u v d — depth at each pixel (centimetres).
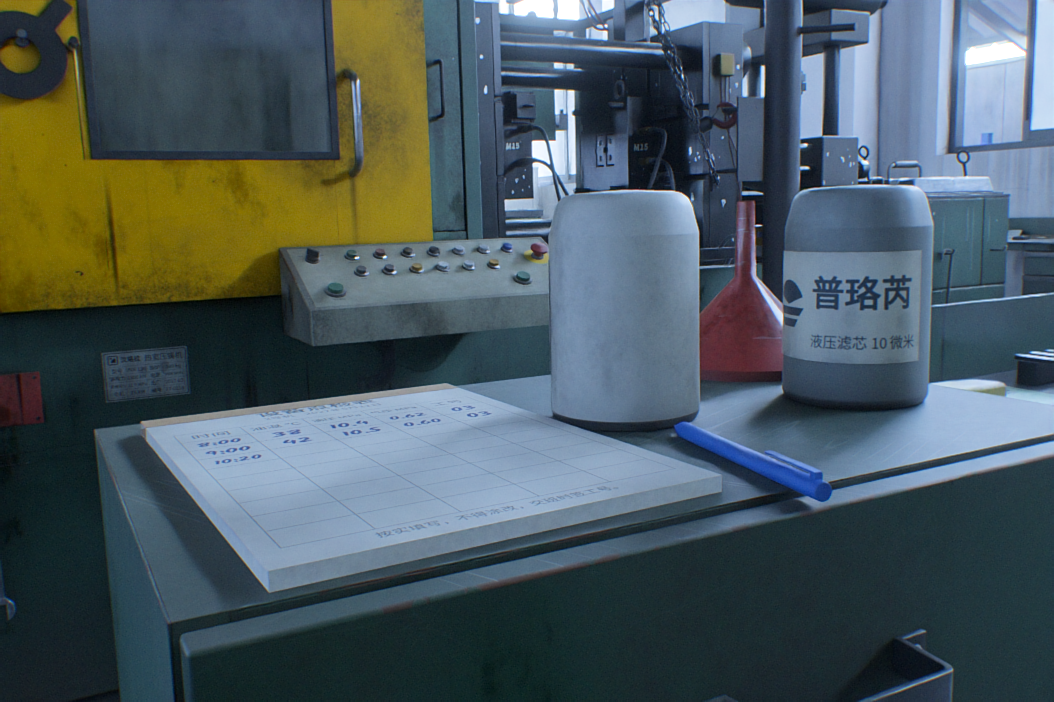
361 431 54.4
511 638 35.0
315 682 31.5
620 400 55.4
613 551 37.2
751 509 41.9
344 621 31.8
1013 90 832.2
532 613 35.3
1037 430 53.6
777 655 41.7
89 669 191.2
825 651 43.1
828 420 57.5
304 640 31.2
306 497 41.8
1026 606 50.1
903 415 58.3
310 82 198.8
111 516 52.7
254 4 191.6
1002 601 49.1
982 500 47.3
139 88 183.4
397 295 181.1
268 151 185.5
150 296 178.6
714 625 39.7
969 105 871.5
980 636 48.5
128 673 52.4
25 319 178.4
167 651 31.6
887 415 58.4
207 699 29.9
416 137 199.9
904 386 59.7
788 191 232.8
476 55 237.8
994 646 49.2
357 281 182.4
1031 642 50.7
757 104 260.8
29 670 185.9
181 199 179.2
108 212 173.5
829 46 311.1
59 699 189.2
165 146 177.1
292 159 188.0
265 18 193.0
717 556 39.4
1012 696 50.5
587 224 54.8
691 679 39.5
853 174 317.9
